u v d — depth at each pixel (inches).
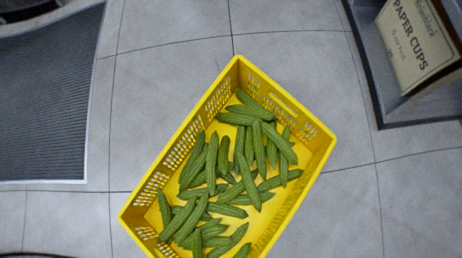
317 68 38.37
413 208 31.34
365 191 32.92
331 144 26.53
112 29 43.25
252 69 29.50
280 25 40.82
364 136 35.05
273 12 41.62
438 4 22.72
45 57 43.63
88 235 33.73
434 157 33.05
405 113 27.12
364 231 31.39
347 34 39.83
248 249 30.76
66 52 43.16
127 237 33.52
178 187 34.46
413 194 31.89
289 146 30.95
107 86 40.02
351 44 39.27
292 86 37.82
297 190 28.86
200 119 31.38
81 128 38.42
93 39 43.24
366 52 33.73
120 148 37.05
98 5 45.62
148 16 43.21
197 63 39.80
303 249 31.68
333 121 36.00
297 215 32.99
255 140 32.09
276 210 32.83
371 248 30.58
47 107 40.22
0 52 45.65
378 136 34.86
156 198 34.23
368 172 33.59
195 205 32.52
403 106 25.73
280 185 32.79
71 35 44.25
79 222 34.32
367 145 34.65
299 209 33.18
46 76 42.23
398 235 30.55
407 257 29.55
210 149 31.76
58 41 44.43
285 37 40.14
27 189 36.20
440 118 31.89
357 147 34.71
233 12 42.05
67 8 46.84
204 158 32.74
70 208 34.97
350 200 32.82
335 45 39.32
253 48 39.90
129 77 40.10
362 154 34.38
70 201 35.27
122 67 40.73
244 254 30.49
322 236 31.90
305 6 41.73
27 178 36.77
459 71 17.66
